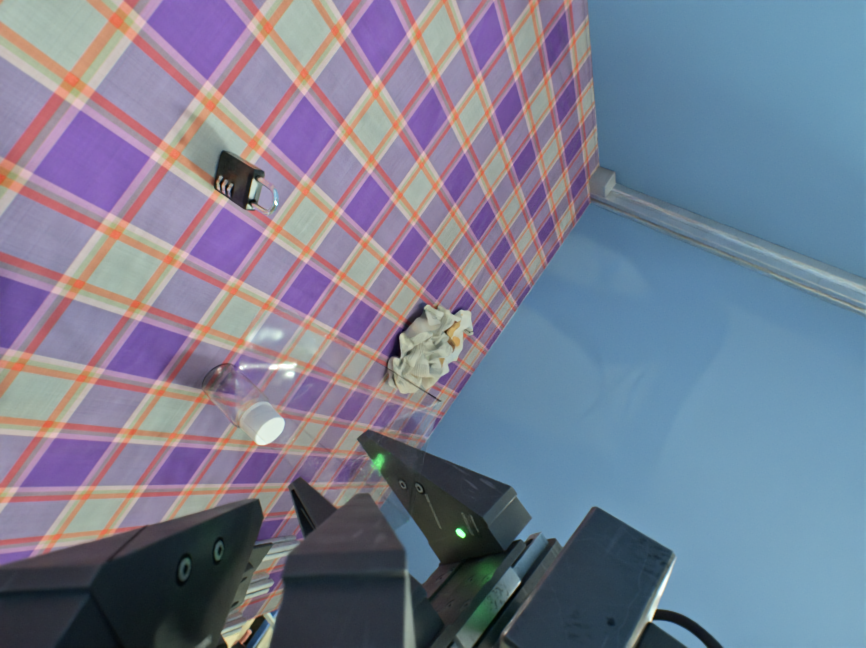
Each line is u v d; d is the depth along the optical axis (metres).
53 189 0.275
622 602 0.152
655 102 0.674
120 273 0.329
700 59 0.568
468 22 0.459
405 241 0.560
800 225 0.713
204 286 0.384
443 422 0.949
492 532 0.225
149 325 0.365
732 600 0.702
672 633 0.716
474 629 0.197
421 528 0.273
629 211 0.906
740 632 0.688
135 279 0.339
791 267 0.769
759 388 0.770
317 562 0.096
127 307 0.345
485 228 0.692
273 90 0.345
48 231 0.284
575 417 0.860
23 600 0.093
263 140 0.359
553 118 0.680
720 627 0.698
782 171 0.643
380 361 0.657
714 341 0.814
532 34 0.544
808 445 0.724
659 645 0.159
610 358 0.868
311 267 0.465
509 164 0.652
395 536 0.109
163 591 0.119
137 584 0.109
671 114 0.676
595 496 0.810
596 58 0.669
